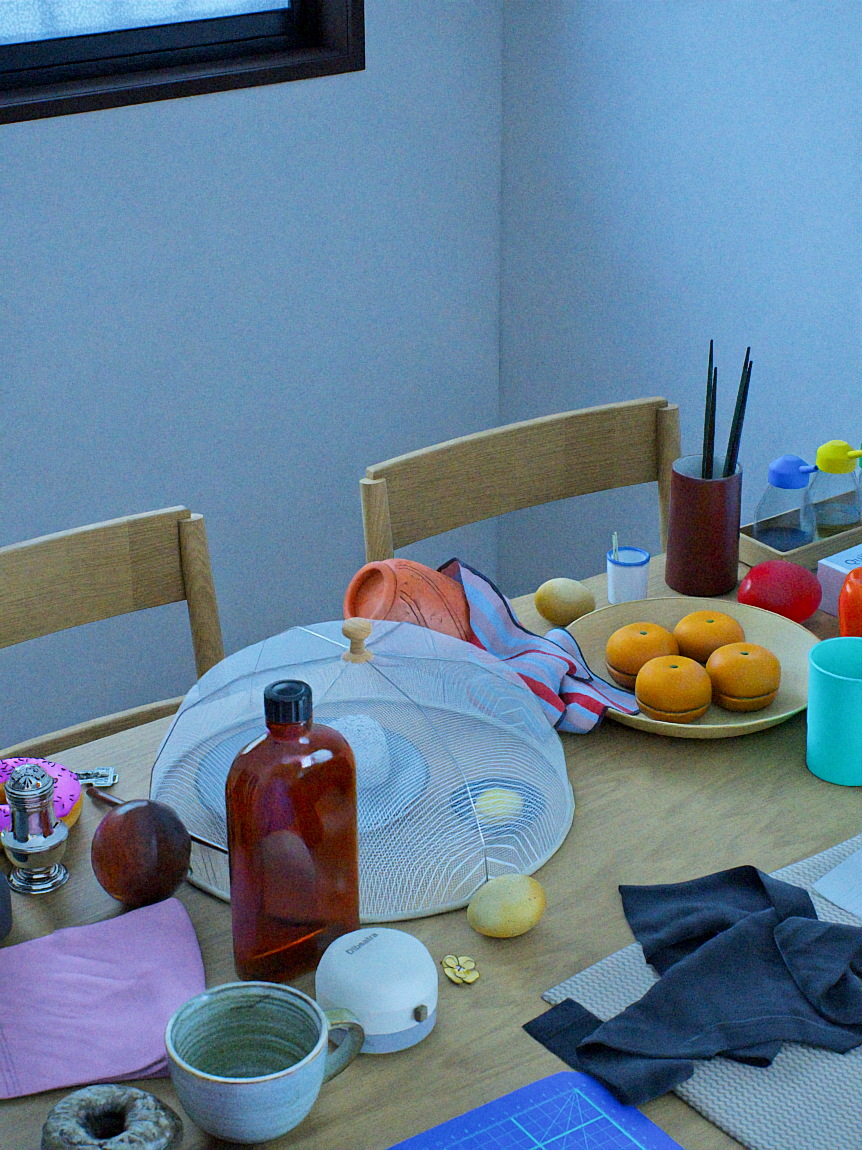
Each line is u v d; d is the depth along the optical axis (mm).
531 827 1609
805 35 2455
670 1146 1272
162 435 2811
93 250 2653
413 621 1738
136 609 1986
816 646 1668
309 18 2808
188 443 2840
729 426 2739
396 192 2902
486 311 3072
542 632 1911
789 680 1807
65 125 2570
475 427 3138
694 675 1729
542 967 1445
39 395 2679
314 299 2882
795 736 1735
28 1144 1282
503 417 3148
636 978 1427
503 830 1521
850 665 1689
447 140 2923
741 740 1729
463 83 2905
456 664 1740
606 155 2801
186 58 2720
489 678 1738
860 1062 1347
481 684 1581
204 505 2892
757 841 1589
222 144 2711
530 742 1719
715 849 1579
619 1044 1341
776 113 2525
